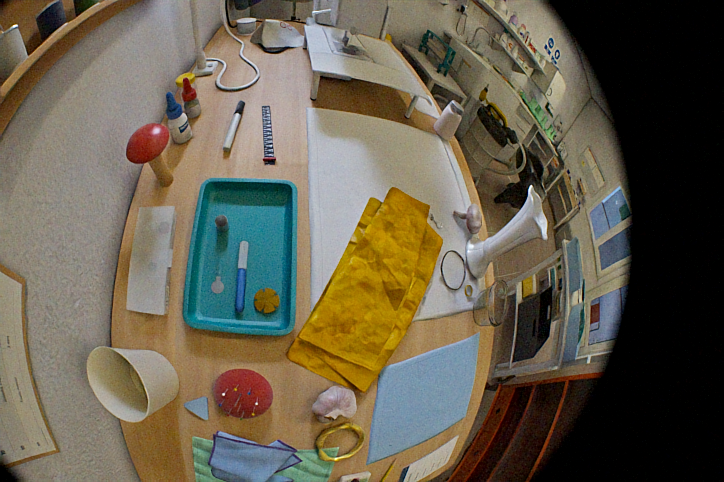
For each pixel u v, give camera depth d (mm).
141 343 290
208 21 535
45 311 149
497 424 338
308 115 447
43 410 63
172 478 184
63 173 188
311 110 453
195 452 224
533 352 436
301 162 403
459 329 301
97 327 260
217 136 422
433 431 223
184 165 398
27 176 118
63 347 167
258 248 344
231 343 300
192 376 279
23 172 110
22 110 73
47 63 71
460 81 1053
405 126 456
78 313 219
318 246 350
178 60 443
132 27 209
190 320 287
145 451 206
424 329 305
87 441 110
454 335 297
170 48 380
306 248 350
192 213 365
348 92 488
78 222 232
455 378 265
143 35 256
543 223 157
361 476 189
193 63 542
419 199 387
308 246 351
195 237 326
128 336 291
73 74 140
